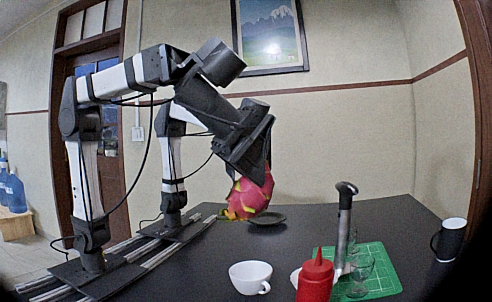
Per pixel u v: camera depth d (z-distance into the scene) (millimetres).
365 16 1351
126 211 1764
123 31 1927
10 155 2509
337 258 482
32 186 2265
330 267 285
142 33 1865
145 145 1758
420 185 1055
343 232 486
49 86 2225
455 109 717
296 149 1426
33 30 2512
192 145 1639
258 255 666
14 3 2216
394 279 374
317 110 1409
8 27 2770
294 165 1420
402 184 1181
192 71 422
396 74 1263
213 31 1669
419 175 1087
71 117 475
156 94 1765
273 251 683
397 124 1236
